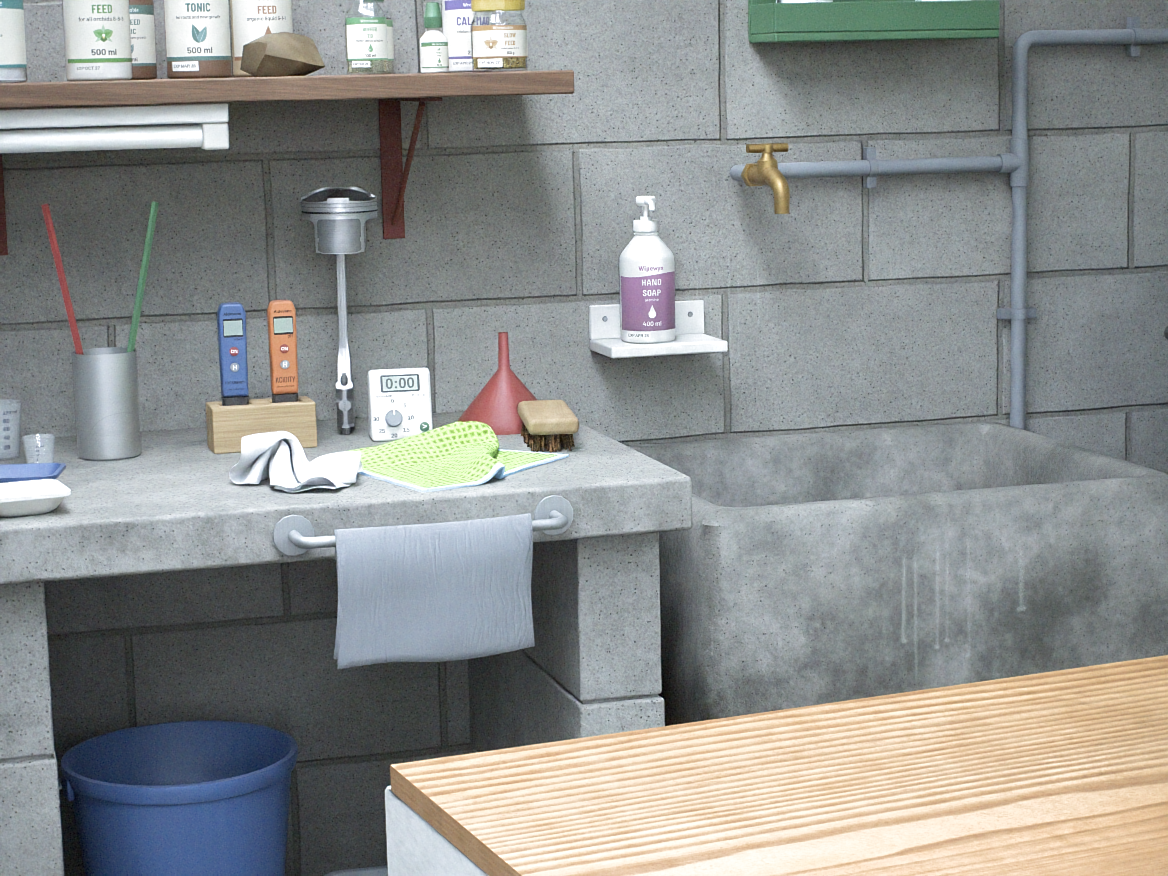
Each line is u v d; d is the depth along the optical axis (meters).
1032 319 3.295
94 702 2.992
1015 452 3.152
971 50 3.208
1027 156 3.218
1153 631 2.821
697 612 2.683
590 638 2.590
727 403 3.181
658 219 3.115
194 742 2.825
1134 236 3.322
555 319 3.094
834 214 3.186
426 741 3.129
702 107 3.109
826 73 3.153
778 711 1.882
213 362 2.973
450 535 2.402
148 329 2.943
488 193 3.043
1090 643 2.799
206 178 2.936
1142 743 1.769
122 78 2.658
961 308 3.261
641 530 2.532
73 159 2.886
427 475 2.563
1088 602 2.790
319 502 2.434
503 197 3.050
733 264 3.154
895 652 2.726
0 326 2.890
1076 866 1.501
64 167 2.884
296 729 3.075
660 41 3.080
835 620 2.697
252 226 2.961
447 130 3.015
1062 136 3.267
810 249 3.183
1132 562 2.799
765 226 3.160
